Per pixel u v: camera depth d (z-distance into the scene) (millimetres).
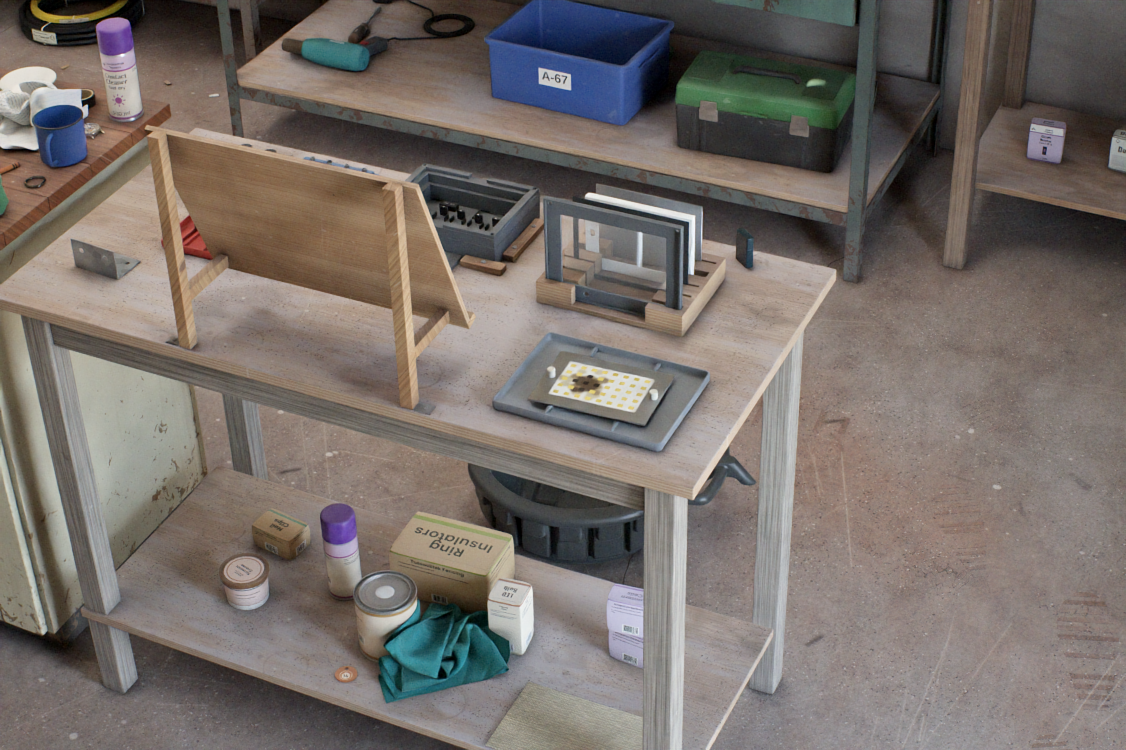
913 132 4858
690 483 2660
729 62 4769
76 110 3341
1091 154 4742
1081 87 4911
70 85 3577
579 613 3448
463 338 2951
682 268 2899
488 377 2868
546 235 2968
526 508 3754
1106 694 3526
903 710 3512
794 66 4751
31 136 3416
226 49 5099
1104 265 4704
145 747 3468
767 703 3536
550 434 2754
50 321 3043
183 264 2868
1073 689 3540
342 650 3381
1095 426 4183
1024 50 4838
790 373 3132
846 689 3559
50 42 5788
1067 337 4458
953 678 3574
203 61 5689
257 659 3365
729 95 4655
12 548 3469
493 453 2833
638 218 2877
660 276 2963
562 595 3487
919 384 4322
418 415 2801
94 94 3503
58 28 5765
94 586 3427
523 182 5071
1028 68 4948
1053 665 3593
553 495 4031
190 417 3866
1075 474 4051
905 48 5070
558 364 2867
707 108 4688
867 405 4262
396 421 2883
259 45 5464
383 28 5376
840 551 3872
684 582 2850
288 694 3576
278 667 3348
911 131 4846
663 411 2786
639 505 2765
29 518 3441
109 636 3492
